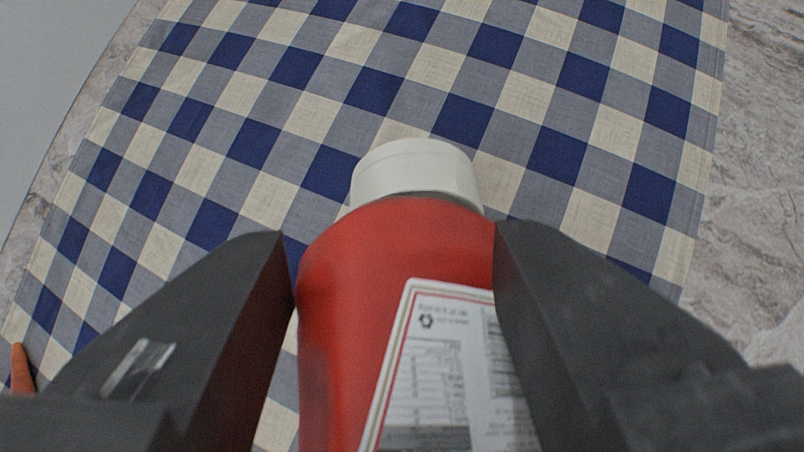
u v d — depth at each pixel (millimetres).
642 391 51
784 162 289
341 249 114
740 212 285
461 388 105
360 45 352
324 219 320
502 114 324
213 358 70
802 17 316
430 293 116
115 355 70
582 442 58
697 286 279
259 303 96
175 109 362
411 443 92
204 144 349
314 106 343
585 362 67
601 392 60
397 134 329
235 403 76
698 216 289
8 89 314
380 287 111
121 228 342
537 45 334
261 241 113
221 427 68
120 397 60
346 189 324
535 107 322
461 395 104
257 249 108
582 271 93
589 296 84
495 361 114
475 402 104
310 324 112
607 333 73
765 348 260
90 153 367
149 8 406
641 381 61
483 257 128
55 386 61
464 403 103
